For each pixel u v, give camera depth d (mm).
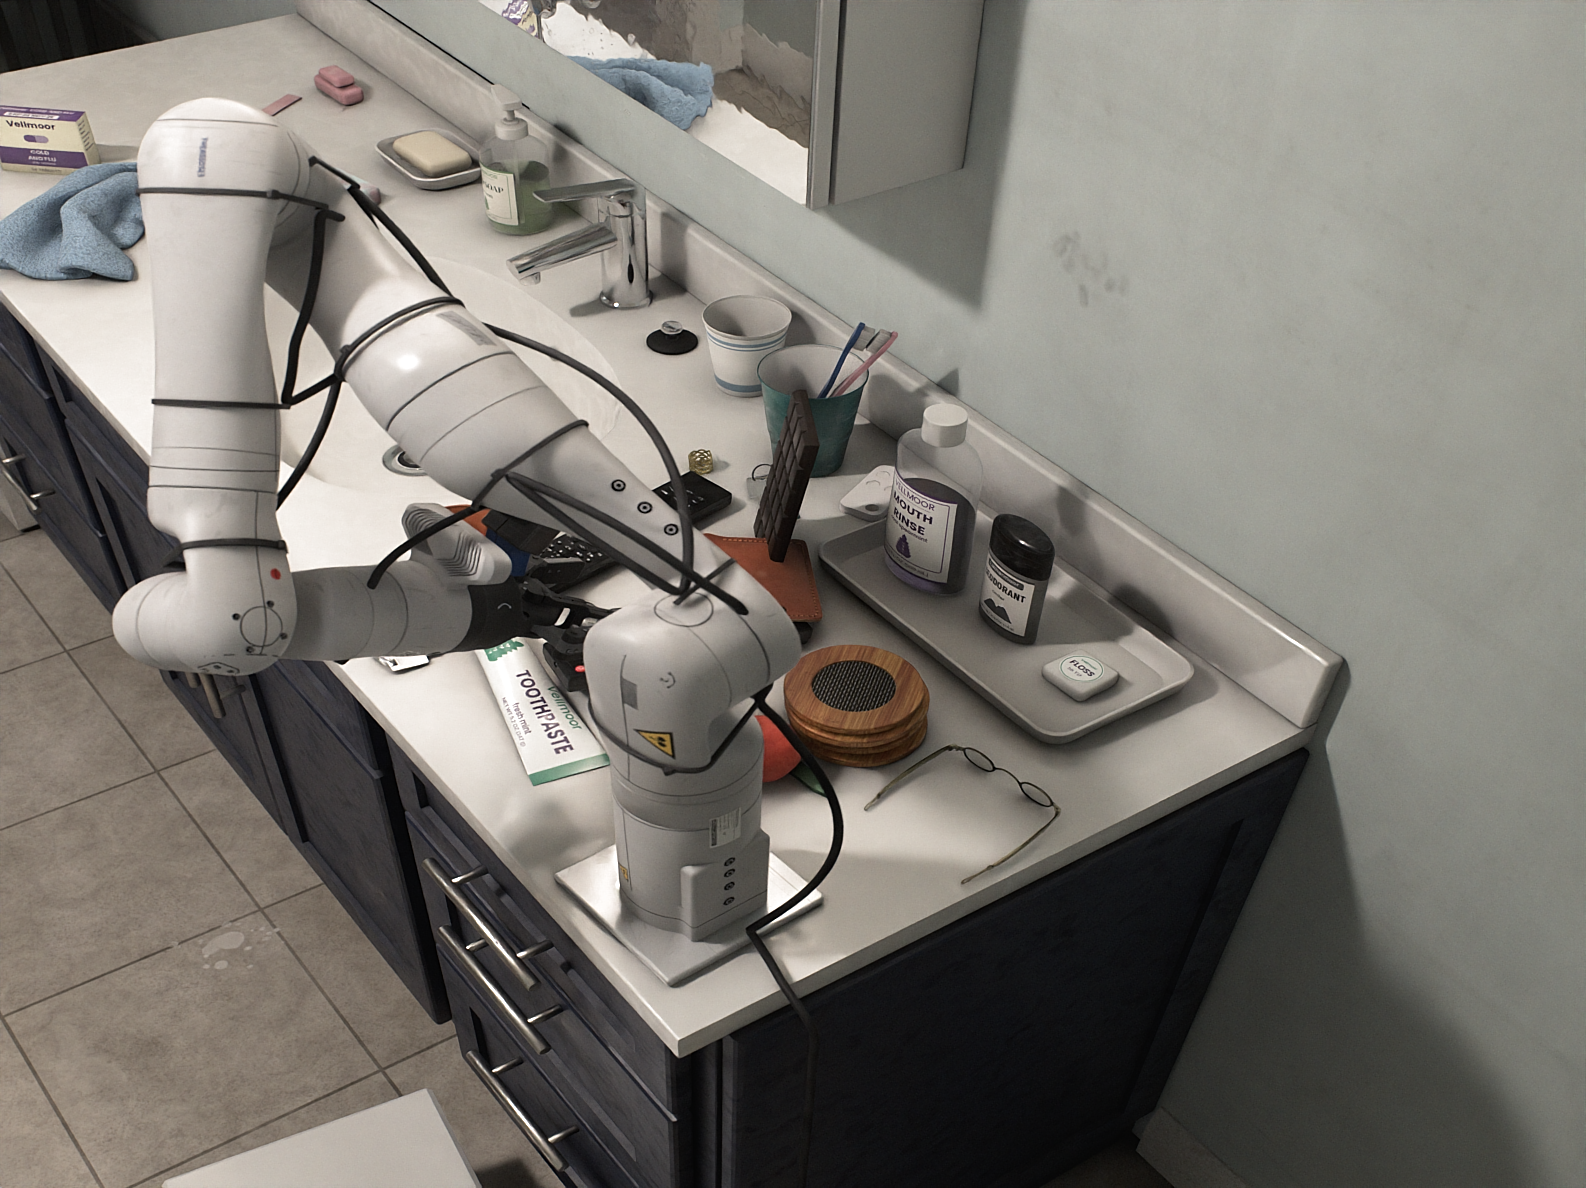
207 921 2245
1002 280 1490
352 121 2151
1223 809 1433
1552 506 1153
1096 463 1509
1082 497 1515
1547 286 1076
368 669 1452
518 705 1405
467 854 1502
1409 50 1073
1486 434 1167
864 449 1694
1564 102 1009
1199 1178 1953
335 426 1910
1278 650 1406
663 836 1161
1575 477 1127
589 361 1823
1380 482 1262
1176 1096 1935
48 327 1805
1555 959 1356
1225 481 1391
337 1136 1819
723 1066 1286
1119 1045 1751
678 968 1231
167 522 1064
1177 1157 1970
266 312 1908
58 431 2095
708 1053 1285
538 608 1263
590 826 1335
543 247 1770
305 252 1123
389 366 1061
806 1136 1340
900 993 1331
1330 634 1380
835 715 1355
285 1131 2029
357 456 1873
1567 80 1001
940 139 1418
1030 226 1428
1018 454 1558
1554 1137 1460
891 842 1332
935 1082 1532
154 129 1056
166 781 2417
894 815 1352
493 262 1923
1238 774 1422
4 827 2348
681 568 1037
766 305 1731
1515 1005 1419
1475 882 1386
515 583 1239
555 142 1961
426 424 1058
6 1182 1972
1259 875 1611
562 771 1373
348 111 2170
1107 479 1507
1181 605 1476
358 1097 2064
